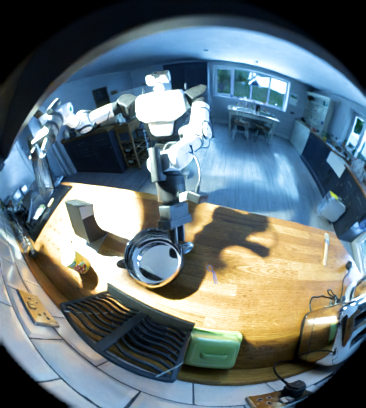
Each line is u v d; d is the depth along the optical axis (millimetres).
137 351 143
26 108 54
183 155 371
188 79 2623
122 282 415
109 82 2421
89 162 2369
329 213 1255
